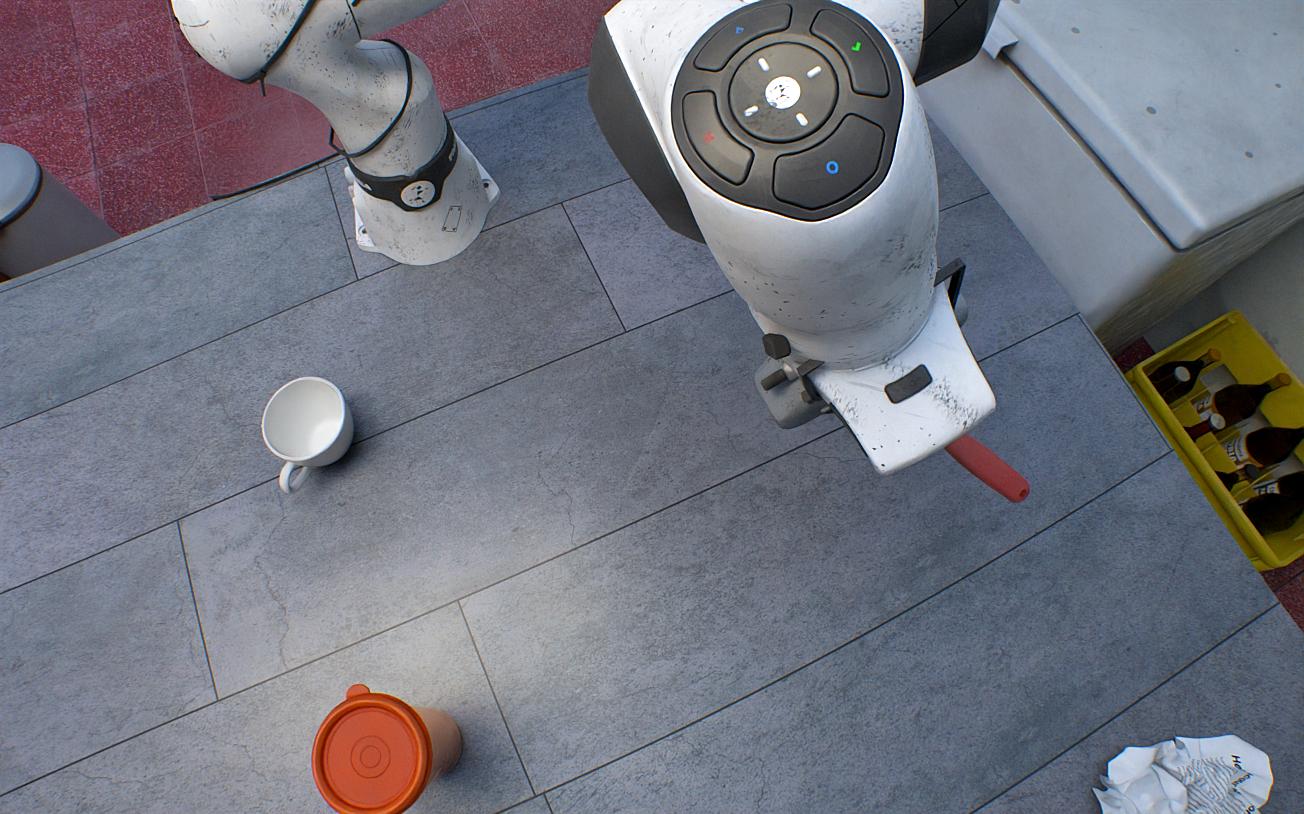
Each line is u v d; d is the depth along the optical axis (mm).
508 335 779
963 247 844
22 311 778
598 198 854
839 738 629
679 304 799
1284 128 799
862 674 652
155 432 724
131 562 668
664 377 765
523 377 760
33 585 655
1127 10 875
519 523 700
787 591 681
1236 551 703
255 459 716
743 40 195
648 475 723
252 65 510
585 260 819
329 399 708
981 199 875
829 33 188
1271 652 662
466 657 649
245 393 744
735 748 625
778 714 637
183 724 612
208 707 619
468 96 1905
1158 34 859
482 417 742
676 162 208
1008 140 968
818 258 208
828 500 717
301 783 598
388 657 646
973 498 721
